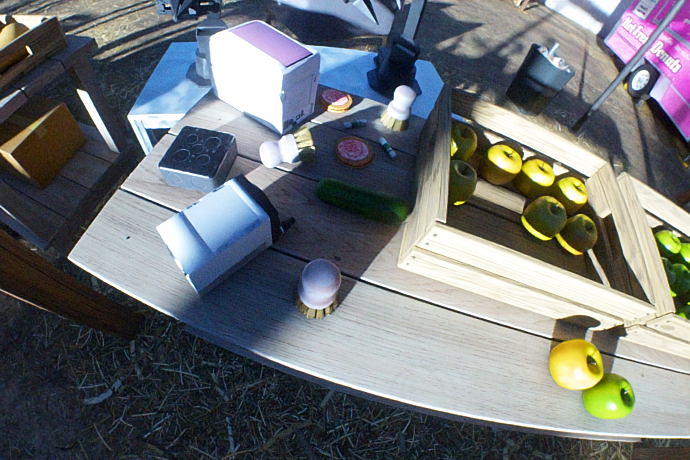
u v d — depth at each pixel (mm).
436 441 848
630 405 272
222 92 544
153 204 417
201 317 343
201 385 851
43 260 467
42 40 563
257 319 354
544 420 319
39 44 560
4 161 788
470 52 2629
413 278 417
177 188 439
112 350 846
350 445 818
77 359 798
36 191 882
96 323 676
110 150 1040
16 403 653
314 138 543
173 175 416
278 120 498
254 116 537
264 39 443
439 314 392
